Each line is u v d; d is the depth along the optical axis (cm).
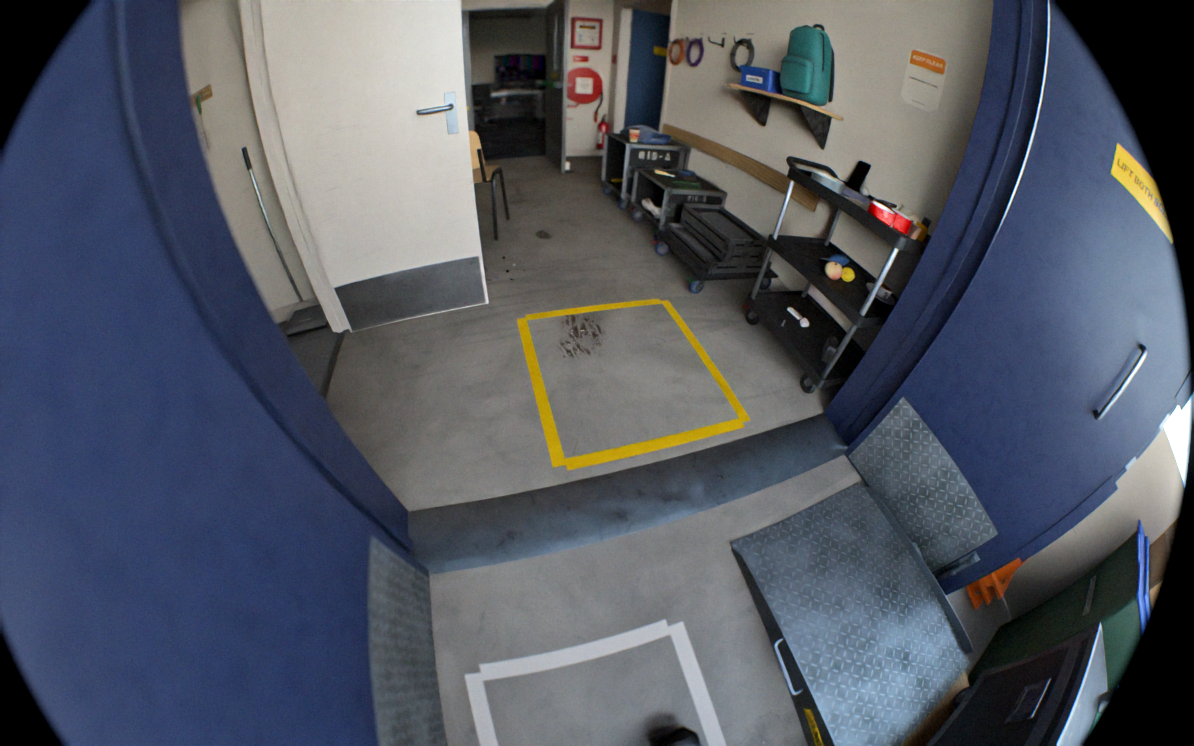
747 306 182.9
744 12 134.9
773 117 160.7
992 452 61.1
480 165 196.8
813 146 142.5
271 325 49.4
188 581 18.3
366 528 63.9
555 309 185.9
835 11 81.3
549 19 269.1
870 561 92.6
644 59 311.7
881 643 69.8
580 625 90.4
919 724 43.5
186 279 27.3
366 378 150.9
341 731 30.8
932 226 93.4
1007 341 52.4
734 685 76.1
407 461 124.2
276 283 163.8
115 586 9.4
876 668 64.1
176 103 16.8
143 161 14.7
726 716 69.9
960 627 59.8
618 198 308.0
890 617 75.3
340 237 133.8
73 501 7.5
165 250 22.8
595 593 96.9
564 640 87.4
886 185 109.5
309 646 33.9
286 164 103.4
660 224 230.2
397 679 54.7
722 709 71.5
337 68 81.5
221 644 19.1
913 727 43.7
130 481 14.4
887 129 95.4
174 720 8.2
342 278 148.3
